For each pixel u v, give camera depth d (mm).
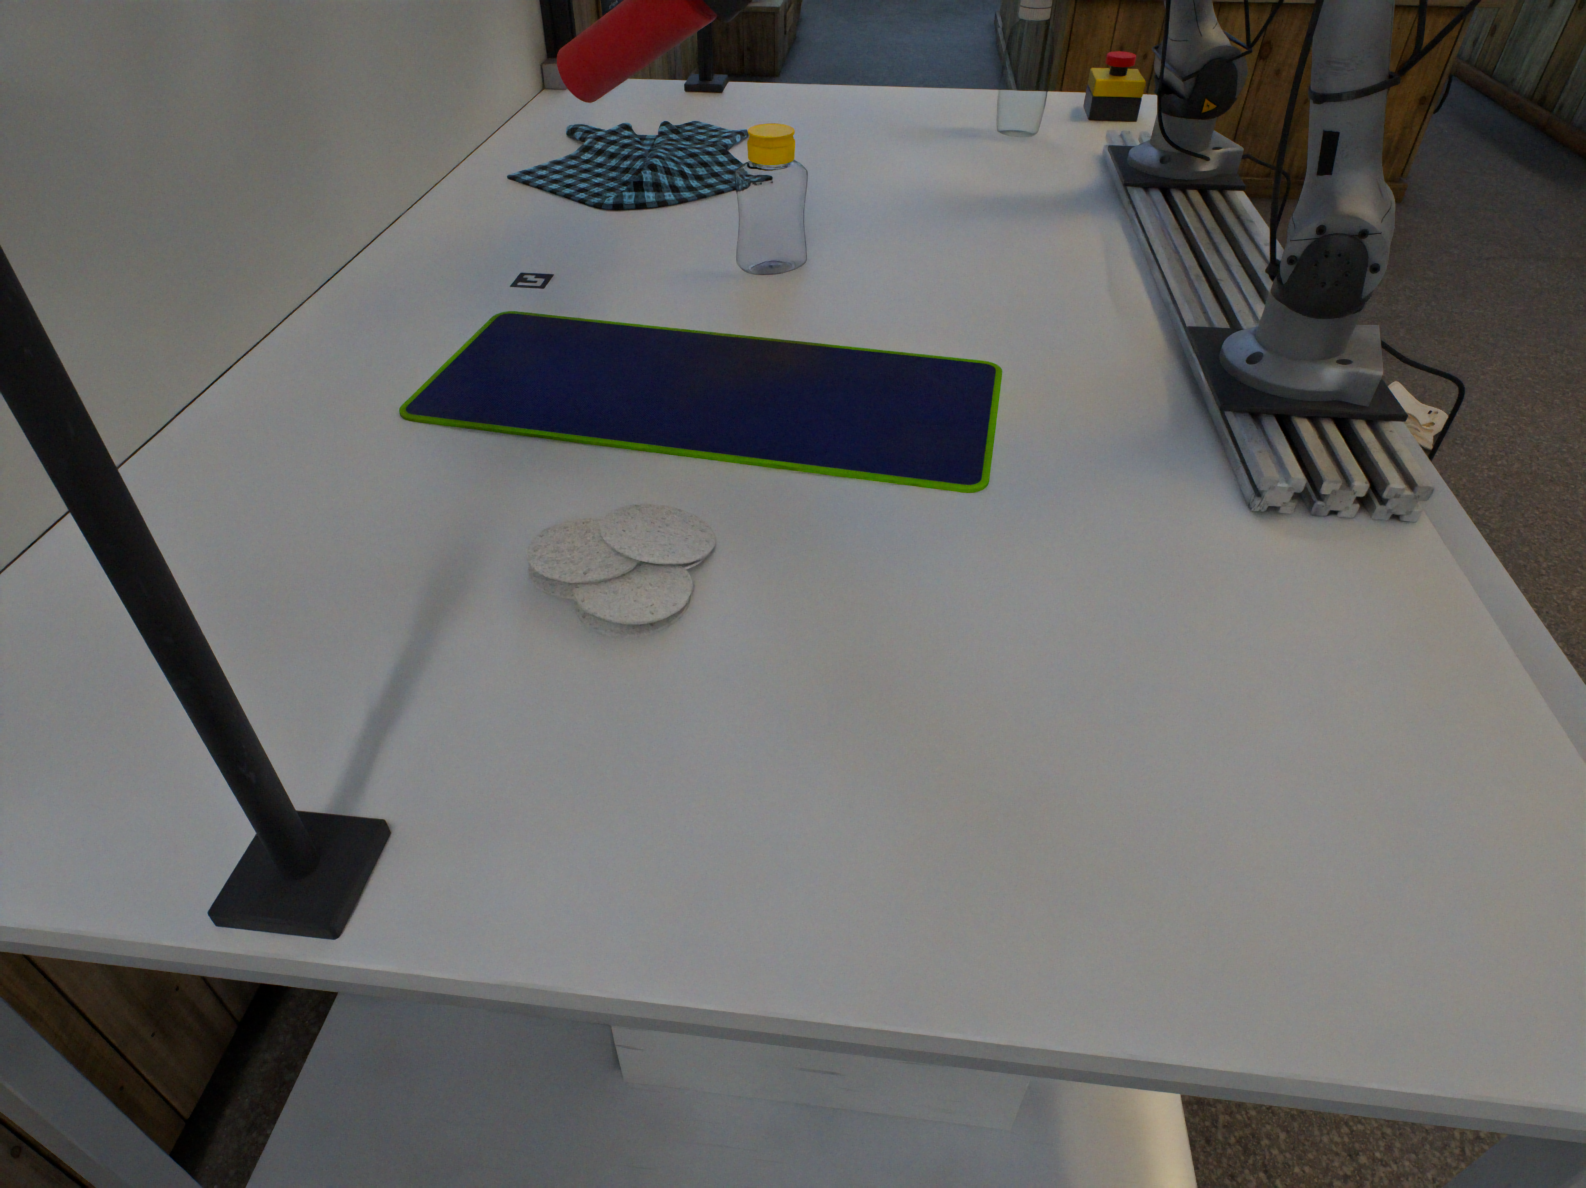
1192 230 1019
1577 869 475
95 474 314
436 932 451
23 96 637
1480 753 530
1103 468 738
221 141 825
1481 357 2599
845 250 1056
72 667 580
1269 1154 1133
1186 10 1035
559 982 433
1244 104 3348
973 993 429
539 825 495
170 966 485
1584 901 462
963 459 742
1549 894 465
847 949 444
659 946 445
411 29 1125
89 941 455
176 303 788
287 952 443
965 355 875
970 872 474
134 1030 978
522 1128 941
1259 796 508
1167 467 739
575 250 1057
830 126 1397
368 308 949
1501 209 3420
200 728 389
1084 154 1300
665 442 761
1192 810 502
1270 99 3326
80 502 317
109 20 700
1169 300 934
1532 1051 409
